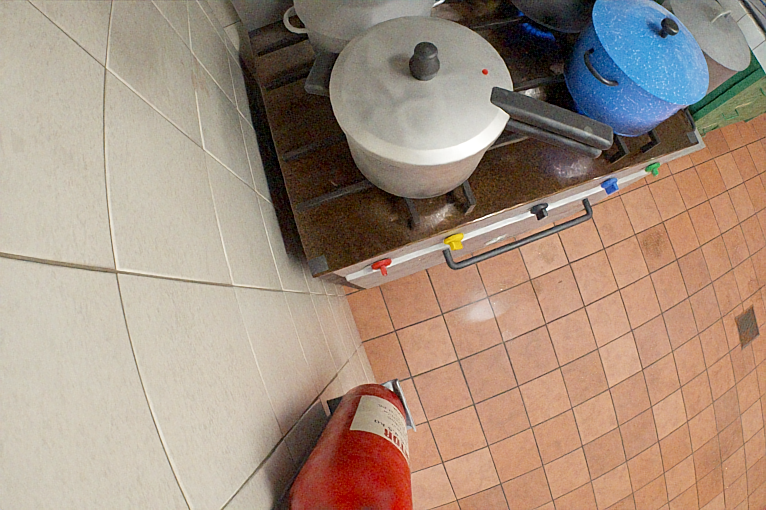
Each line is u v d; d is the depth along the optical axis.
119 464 0.147
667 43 0.422
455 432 1.322
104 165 0.224
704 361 1.331
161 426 0.198
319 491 0.255
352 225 0.615
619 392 1.326
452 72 0.395
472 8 0.691
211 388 0.280
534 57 0.668
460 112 0.392
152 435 0.185
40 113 0.158
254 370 0.382
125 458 0.154
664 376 1.328
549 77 0.599
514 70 0.662
